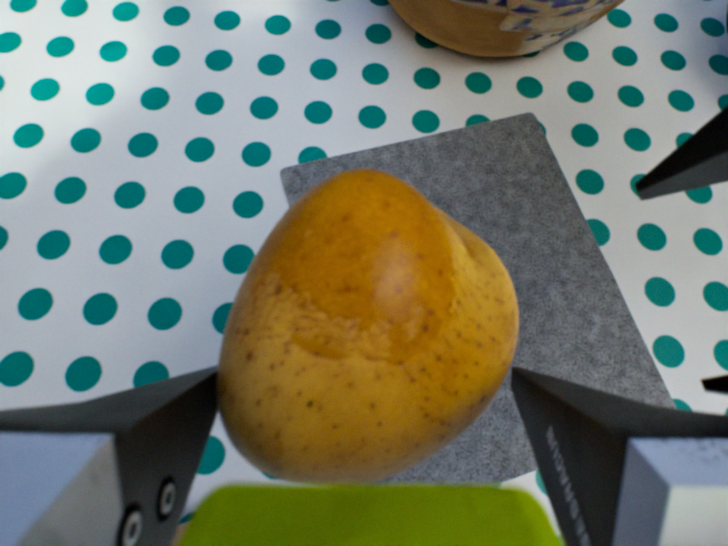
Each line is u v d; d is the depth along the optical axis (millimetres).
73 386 331
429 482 317
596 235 389
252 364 113
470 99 428
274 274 113
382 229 106
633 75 446
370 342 106
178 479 105
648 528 72
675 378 352
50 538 63
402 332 106
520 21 348
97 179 384
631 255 384
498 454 321
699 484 67
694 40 465
